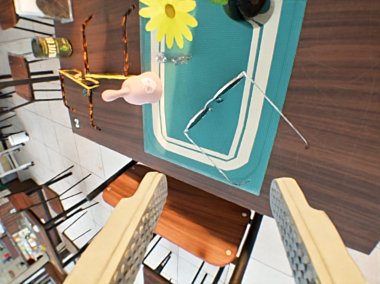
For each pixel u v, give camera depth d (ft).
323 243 0.197
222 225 1.366
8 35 7.908
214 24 0.889
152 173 0.356
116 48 1.283
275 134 0.921
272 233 3.981
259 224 1.345
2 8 4.233
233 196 1.181
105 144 1.756
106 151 6.362
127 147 1.588
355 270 0.165
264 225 4.022
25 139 10.462
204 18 0.904
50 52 1.386
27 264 12.940
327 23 0.672
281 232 0.281
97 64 1.444
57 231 14.764
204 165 1.210
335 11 0.646
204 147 1.164
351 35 0.645
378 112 0.676
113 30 1.244
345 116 0.742
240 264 1.113
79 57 1.539
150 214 0.289
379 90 0.653
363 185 0.783
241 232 1.308
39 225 5.622
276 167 0.973
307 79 0.773
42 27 6.080
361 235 0.848
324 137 0.810
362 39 0.632
